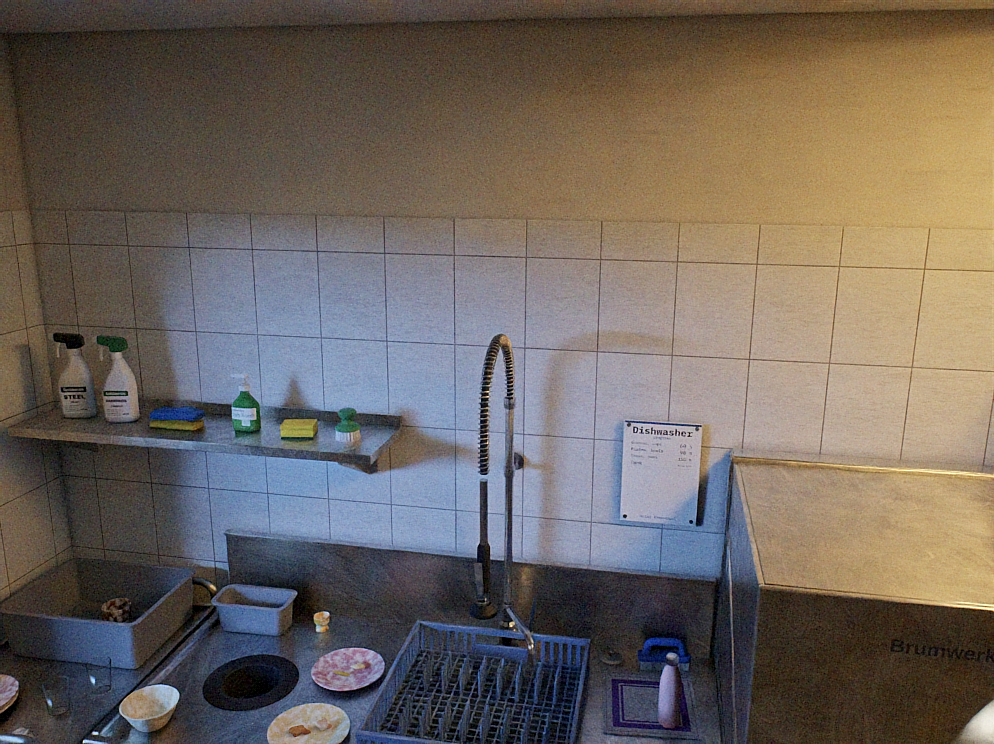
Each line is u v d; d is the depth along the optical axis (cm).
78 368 243.0
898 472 210.1
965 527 178.3
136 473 263.8
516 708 234.0
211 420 245.3
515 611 233.5
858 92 199.2
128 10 201.3
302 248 235.3
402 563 250.4
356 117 224.4
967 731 150.9
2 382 242.8
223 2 190.6
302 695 219.6
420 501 246.4
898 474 209.2
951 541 171.5
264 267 238.9
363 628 251.8
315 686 223.4
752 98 204.1
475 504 243.1
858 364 212.9
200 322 247.0
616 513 235.2
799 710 156.4
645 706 215.6
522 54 212.3
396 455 244.4
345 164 228.0
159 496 264.1
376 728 202.9
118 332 253.2
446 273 228.7
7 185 241.7
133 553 271.2
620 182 214.8
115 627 228.1
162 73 232.2
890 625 149.2
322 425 241.5
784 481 203.9
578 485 235.5
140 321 250.8
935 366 209.4
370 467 246.5
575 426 231.6
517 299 226.5
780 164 206.3
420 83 219.0
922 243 203.4
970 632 146.6
